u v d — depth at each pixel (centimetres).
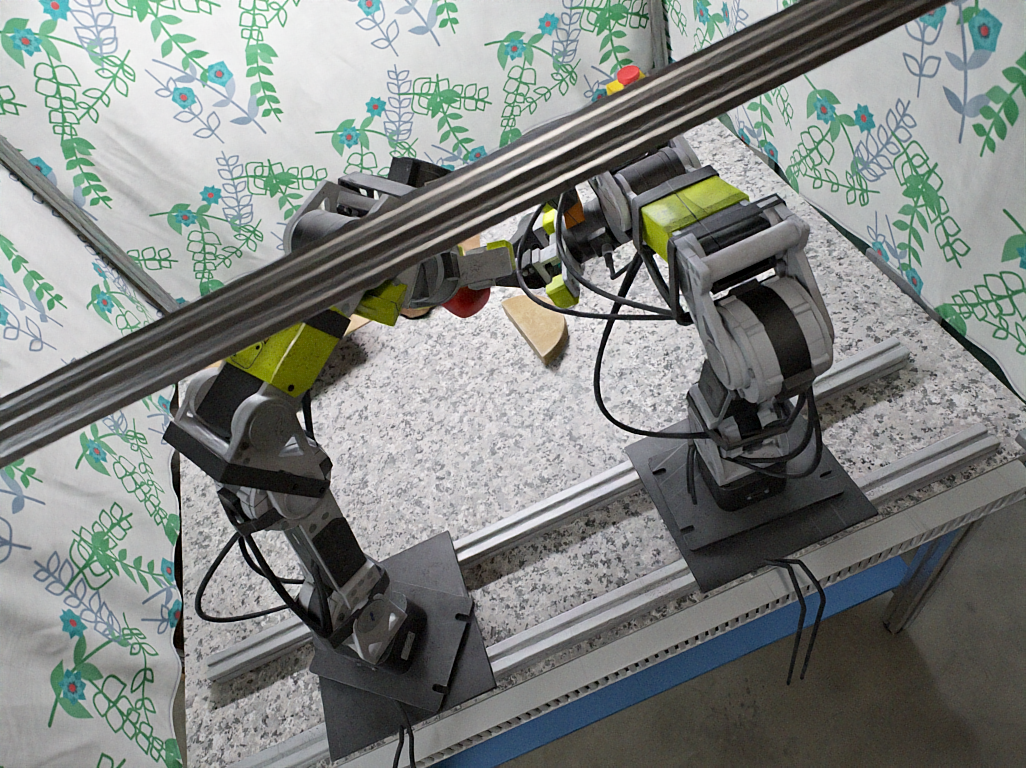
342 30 108.4
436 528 90.3
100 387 27.4
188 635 93.0
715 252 46.4
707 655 126.5
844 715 134.3
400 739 71.8
